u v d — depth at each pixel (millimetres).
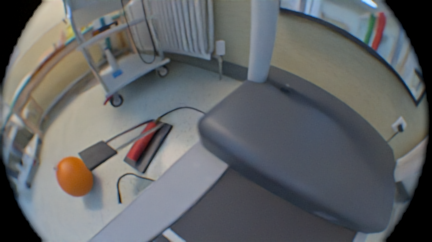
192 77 733
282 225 152
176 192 207
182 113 539
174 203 192
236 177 234
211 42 553
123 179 343
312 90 263
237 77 694
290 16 267
